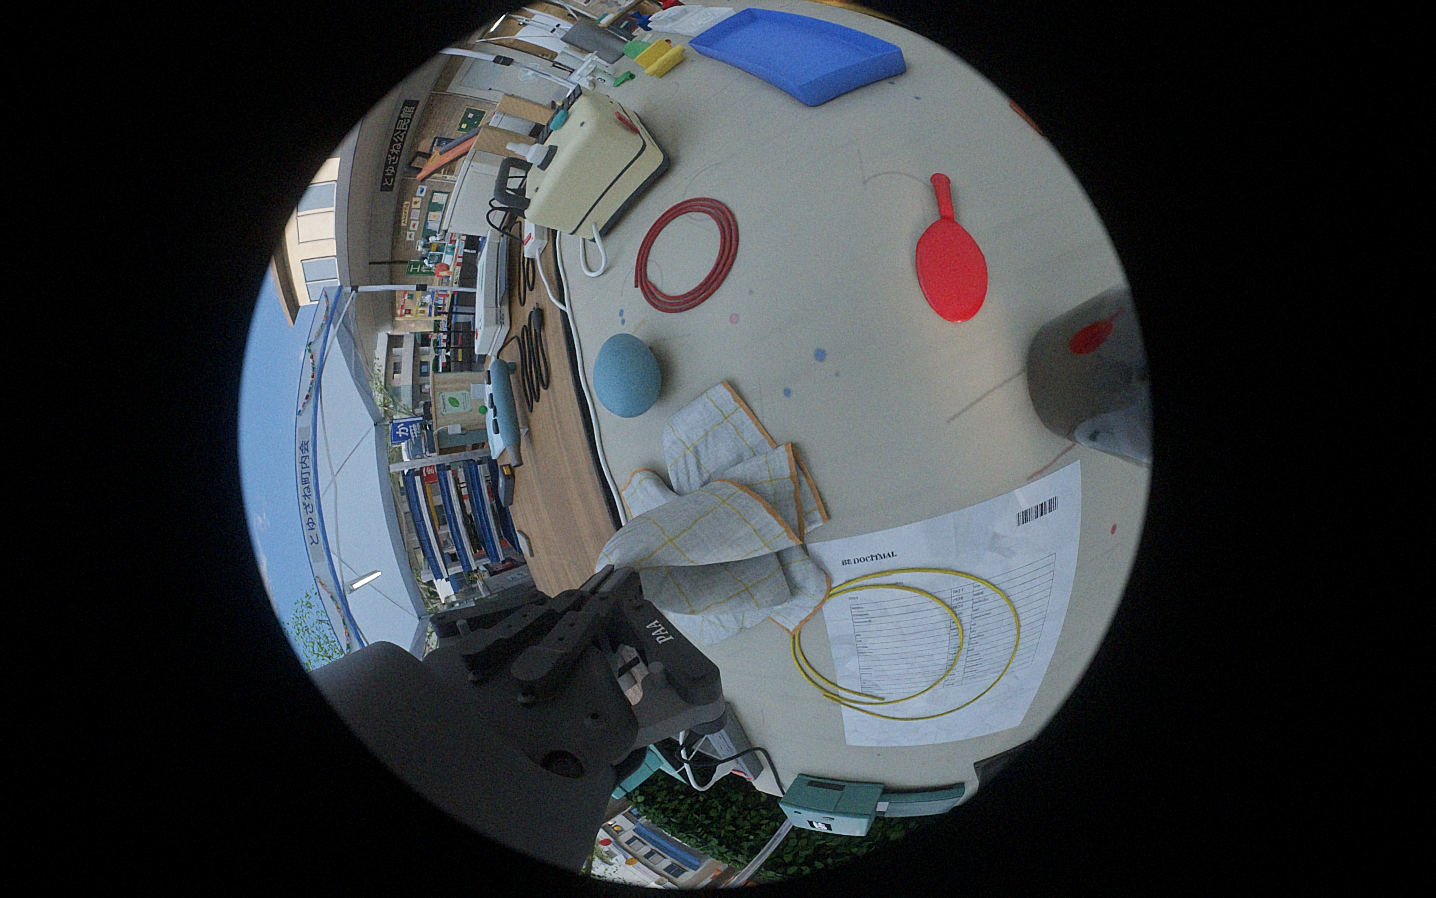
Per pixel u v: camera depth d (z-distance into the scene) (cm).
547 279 39.7
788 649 20.0
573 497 39.6
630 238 26.2
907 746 10.8
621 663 189.2
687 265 22.1
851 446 16.1
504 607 9.0
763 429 19.7
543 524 51.2
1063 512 6.5
